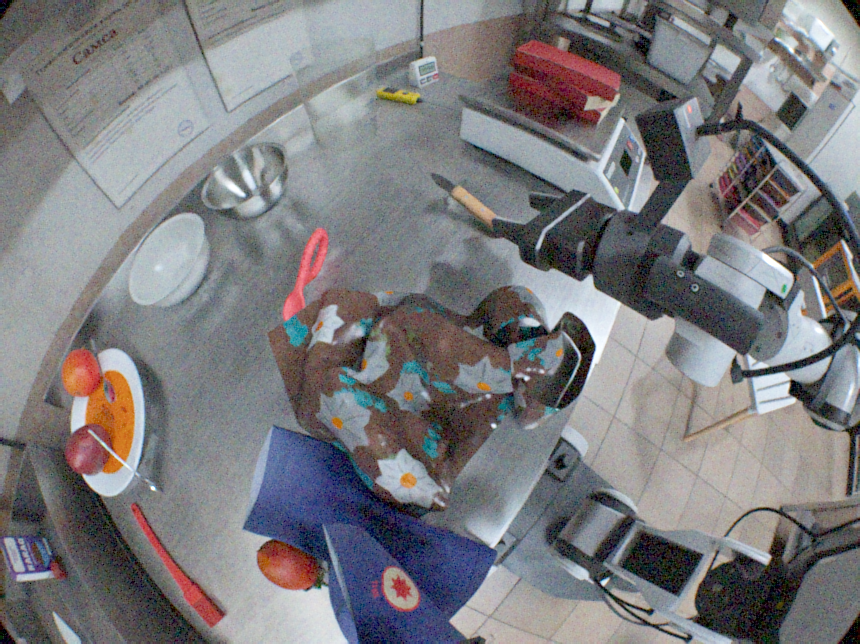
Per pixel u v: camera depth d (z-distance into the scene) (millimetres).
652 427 1119
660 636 660
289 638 213
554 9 1030
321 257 398
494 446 323
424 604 214
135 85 211
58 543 175
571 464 882
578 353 367
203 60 279
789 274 127
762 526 808
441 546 256
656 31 574
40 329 225
